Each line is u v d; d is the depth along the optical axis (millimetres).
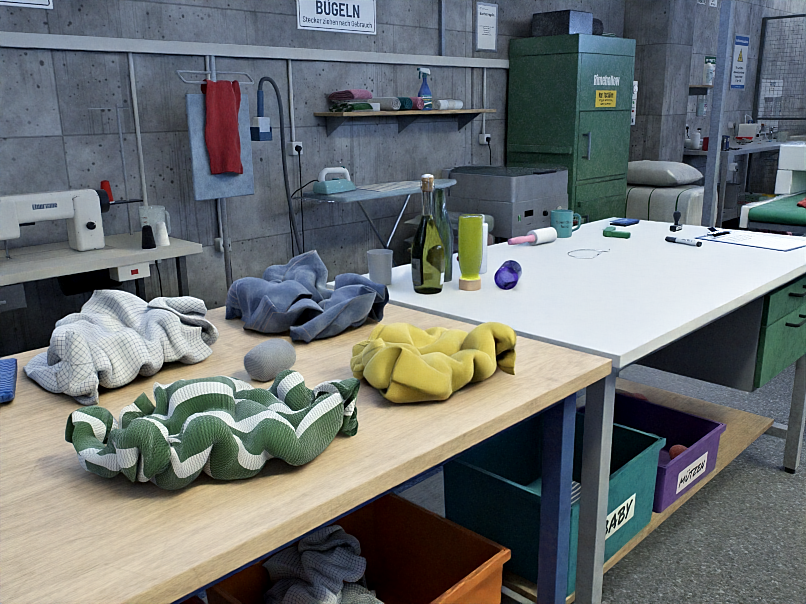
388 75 4749
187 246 3251
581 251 2412
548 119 5405
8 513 888
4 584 755
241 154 3655
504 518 1846
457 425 1115
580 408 2482
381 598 1772
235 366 1382
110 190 3432
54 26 3265
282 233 4359
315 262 1786
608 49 5406
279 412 1022
